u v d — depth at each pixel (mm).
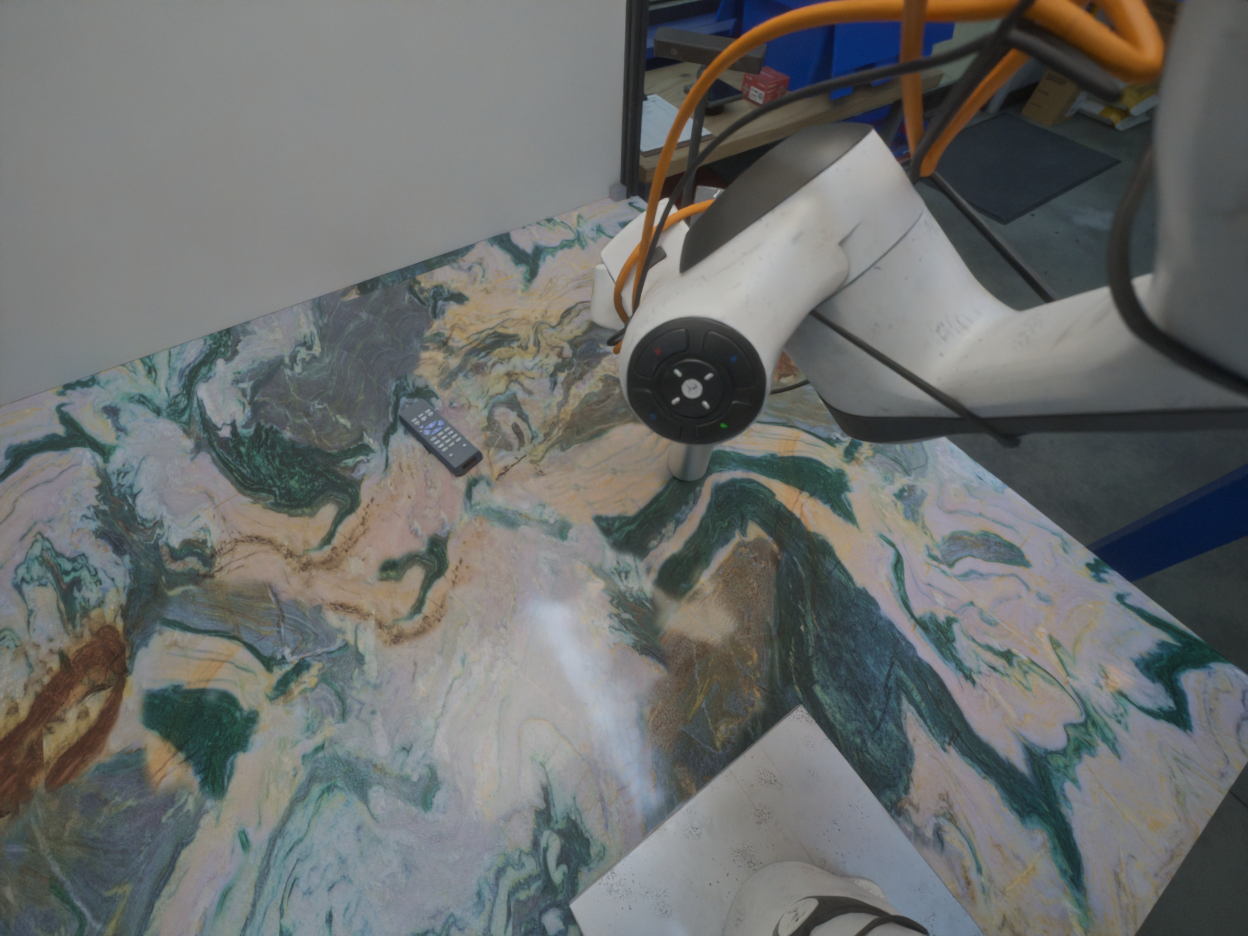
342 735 539
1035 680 583
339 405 790
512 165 964
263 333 876
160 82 634
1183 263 109
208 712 549
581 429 773
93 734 535
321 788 512
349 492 704
